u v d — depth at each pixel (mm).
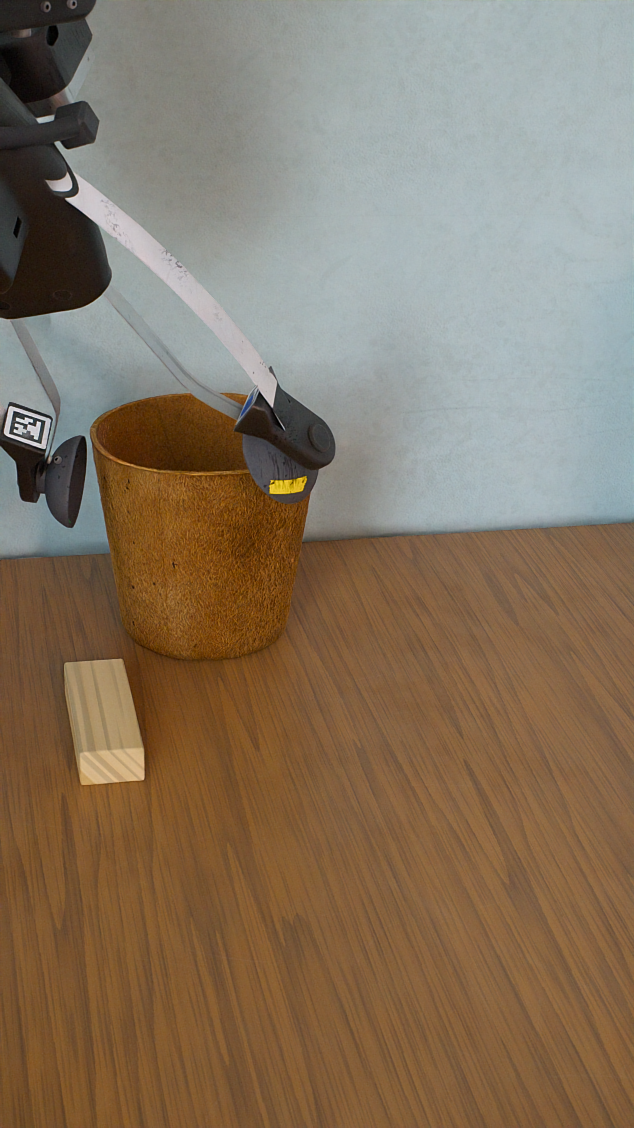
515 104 868
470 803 698
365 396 915
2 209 602
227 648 791
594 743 742
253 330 888
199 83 833
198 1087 549
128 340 877
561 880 653
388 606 851
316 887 645
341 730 745
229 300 879
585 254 908
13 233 612
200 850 664
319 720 752
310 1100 545
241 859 659
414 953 612
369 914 631
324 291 887
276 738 738
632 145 889
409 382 917
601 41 863
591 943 620
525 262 903
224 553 764
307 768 718
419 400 922
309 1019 579
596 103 876
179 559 765
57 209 622
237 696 769
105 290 667
